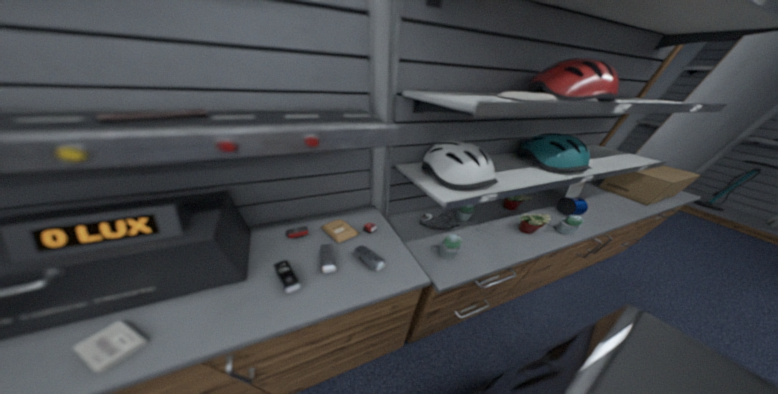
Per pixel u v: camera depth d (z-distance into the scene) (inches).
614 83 23.21
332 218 31.84
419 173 29.59
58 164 11.39
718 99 61.52
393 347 39.37
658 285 62.76
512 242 34.62
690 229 88.92
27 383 14.37
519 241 34.93
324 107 23.23
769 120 85.20
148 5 14.86
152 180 21.71
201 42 17.21
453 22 22.52
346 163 28.70
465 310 41.03
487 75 27.98
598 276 64.39
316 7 18.35
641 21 29.05
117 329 16.91
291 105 21.96
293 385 31.77
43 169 11.30
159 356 16.07
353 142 16.81
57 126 12.55
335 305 20.28
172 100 18.42
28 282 14.22
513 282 41.09
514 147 39.56
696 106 29.83
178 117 15.74
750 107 75.40
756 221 89.34
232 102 20.02
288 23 18.00
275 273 22.97
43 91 15.58
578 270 61.10
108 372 15.10
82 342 16.03
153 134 12.04
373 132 16.88
